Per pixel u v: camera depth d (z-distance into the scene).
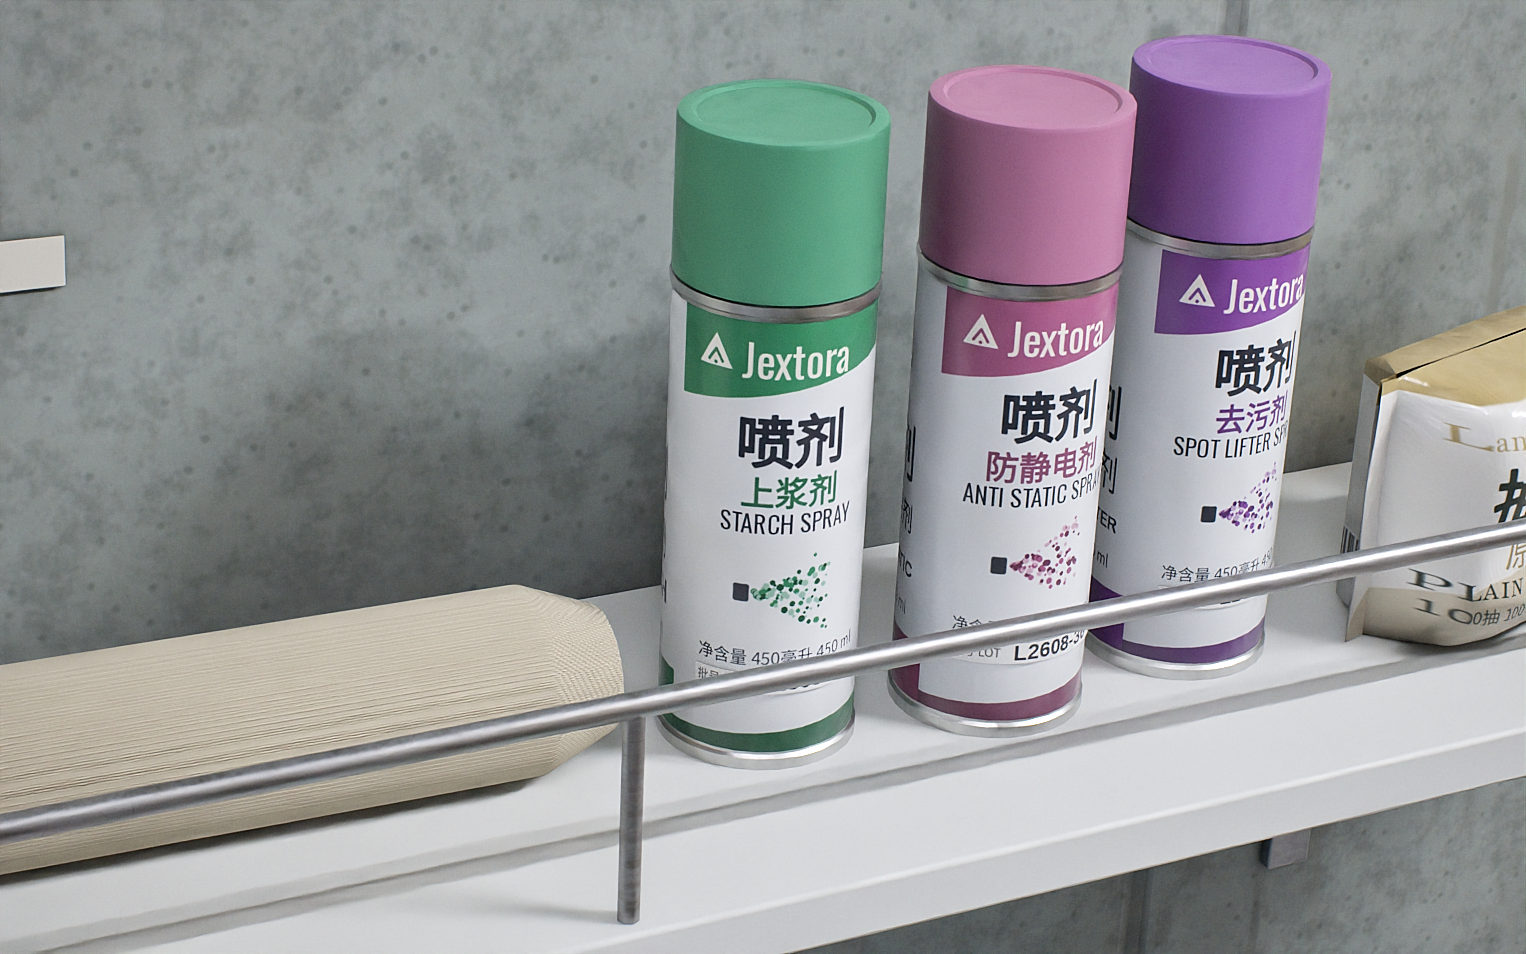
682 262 0.912
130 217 0.936
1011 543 0.961
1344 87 1.129
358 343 0.988
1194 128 0.955
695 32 0.998
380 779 0.906
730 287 0.900
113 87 0.917
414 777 0.912
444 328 1.000
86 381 0.950
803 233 0.891
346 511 1.010
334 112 0.952
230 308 0.963
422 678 0.905
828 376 0.914
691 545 0.942
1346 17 1.117
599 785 0.950
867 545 1.113
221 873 0.894
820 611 0.948
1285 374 0.999
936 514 0.967
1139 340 0.992
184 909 0.876
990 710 0.985
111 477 0.967
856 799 0.950
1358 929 1.313
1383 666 1.046
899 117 1.047
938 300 0.941
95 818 0.786
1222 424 0.993
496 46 0.968
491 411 1.020
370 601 1.028
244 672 0.889
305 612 1.018
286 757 0.888
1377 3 1.120
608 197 1.008
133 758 0.870
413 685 0.904
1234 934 1.280
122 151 0.926
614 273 1.020
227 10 0.923
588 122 0.994
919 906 0.920
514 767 0.927
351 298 0.980
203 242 0.950
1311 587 1.099
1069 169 0.911
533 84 0.980
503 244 0.997
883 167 0.904
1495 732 1.008
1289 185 0.964
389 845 0.913
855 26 1.025
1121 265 0.946
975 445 0.950
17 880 0.885
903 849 0.924
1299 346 1.168
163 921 0.870
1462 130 1.163
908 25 1.034
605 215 1.010
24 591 0.969
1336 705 1.020
